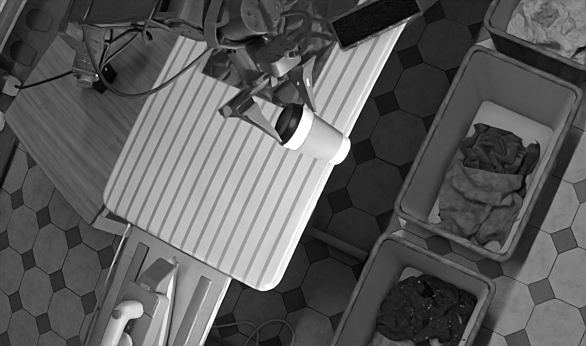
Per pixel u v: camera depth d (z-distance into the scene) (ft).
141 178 4.327
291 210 4.309
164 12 3.181
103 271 7.134
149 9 3.180
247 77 3.517
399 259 6.788
